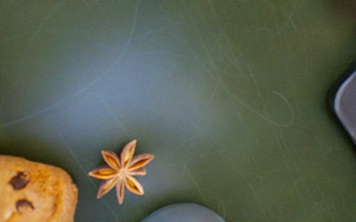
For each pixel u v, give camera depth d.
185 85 0.161
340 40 0.182
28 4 0.129
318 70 0.184
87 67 0.144
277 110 0.184
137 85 0.154
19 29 0.131
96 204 0.167
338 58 0.186
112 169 0.154
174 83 0.159
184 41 0.154
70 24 0.136
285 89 0.181
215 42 0.159
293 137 0.194
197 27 0.154
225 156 0.183
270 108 0.182
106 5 0.138
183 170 0.177
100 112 0.152
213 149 0.179
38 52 0.136
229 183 0.190
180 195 0.182
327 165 0.211
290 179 0.204
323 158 0.208
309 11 0.170
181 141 0.171
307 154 0.202
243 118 0.179
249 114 0.179
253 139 0.185
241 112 0.177
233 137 0.181
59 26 0.135
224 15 0.156
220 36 0.159
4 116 0.140
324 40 0.179
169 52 0.153
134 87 0.154
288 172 0.202
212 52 0.160
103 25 0.140
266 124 0.185
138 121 0.160
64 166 0.155
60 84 0.143
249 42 0.165
